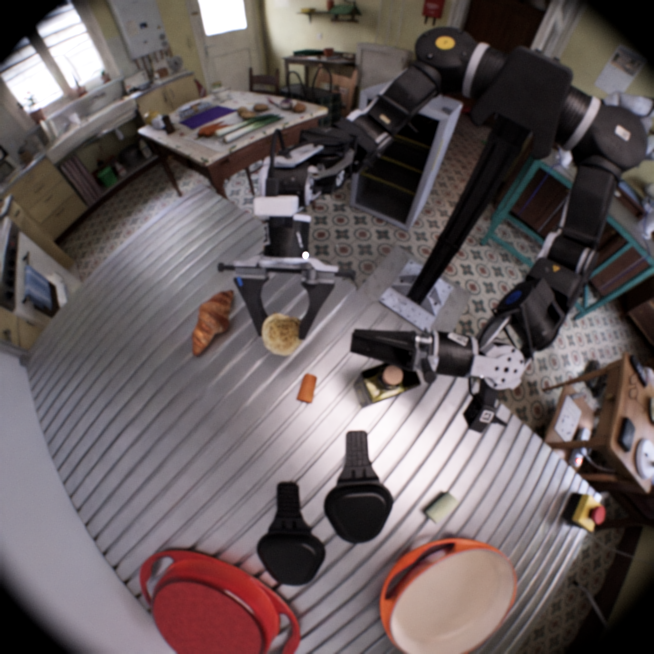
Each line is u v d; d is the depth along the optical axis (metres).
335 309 0.515
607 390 0.649
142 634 0.180
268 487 0.375
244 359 0.468
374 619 0.262
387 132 0.365
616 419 0.512
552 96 0.170
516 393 1.169
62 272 1.136
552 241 0.268
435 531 0.339
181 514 0.340
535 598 0.239
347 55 1.662
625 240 0.971
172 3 0.994
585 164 0.202
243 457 0.395
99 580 0.215
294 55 1.774
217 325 0.460
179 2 1.023
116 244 1.596
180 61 1.412
